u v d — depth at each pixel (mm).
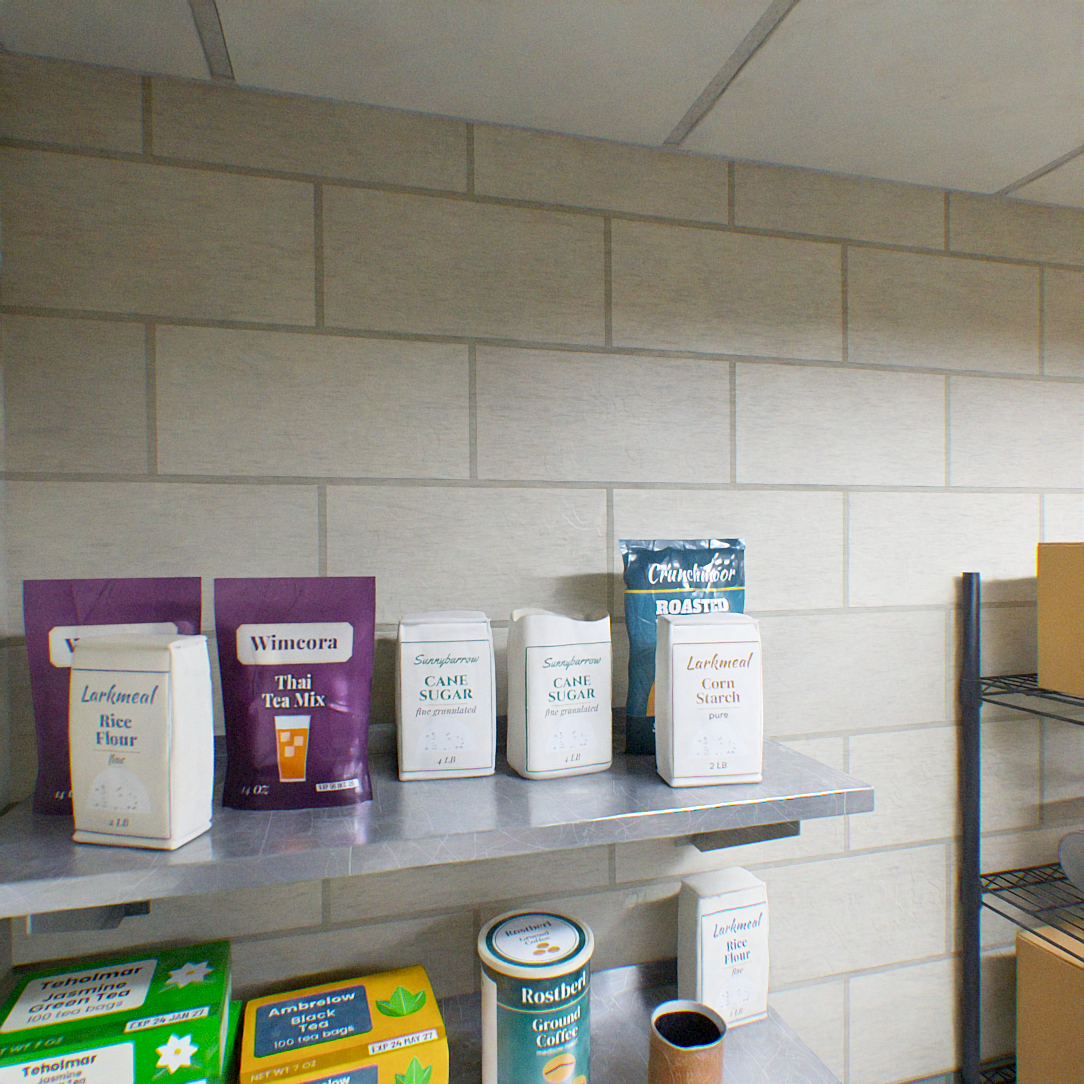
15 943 869
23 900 610
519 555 1027
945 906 1221
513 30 820
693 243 1094
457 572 1004
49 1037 678
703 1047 813
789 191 1137
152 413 905
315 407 955
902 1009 1200
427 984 869
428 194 991
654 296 1078
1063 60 879
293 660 774
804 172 1143
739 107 969
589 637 878
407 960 989
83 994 743
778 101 957
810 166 1123
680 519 1091
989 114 989
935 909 1216
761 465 1126
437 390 996
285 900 948
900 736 1196
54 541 878
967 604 1196
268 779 762
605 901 1063
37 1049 662
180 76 902
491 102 954
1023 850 1264
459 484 1004
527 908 937
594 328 1054
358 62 873
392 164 979
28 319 870
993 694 1224
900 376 1192
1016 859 1260
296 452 949
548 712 858
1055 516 1278
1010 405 1251
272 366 941
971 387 1230
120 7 782
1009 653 1254
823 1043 1161
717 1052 825
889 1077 1194
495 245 1016
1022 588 1260
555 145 1038
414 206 987
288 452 946
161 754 665
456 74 896
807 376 1147
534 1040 805
